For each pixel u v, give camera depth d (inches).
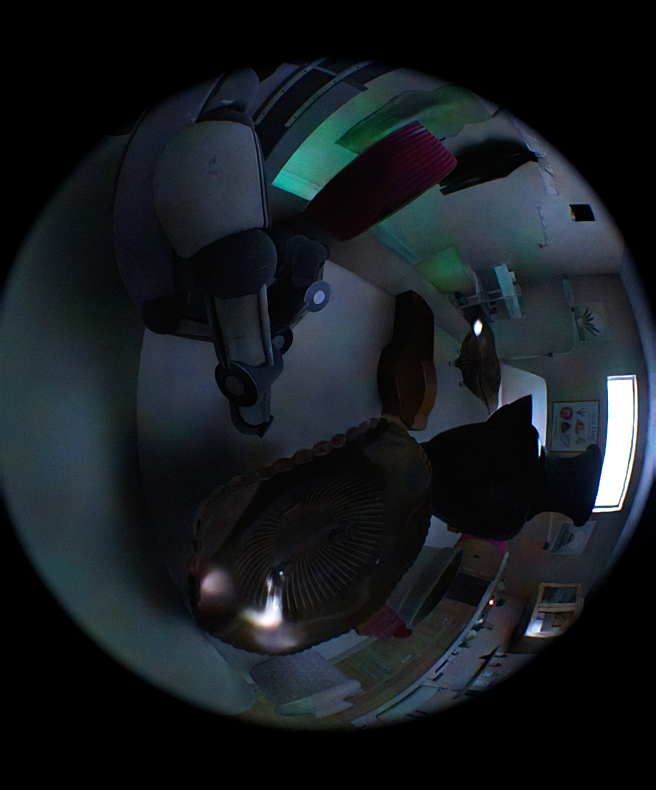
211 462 4.16
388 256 8.45
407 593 4.26
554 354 38.34
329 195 3.58
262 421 2.58
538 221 20.92
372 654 20.17
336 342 6.28
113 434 2.09
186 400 3.92
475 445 5.53
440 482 6.03
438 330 10.67
